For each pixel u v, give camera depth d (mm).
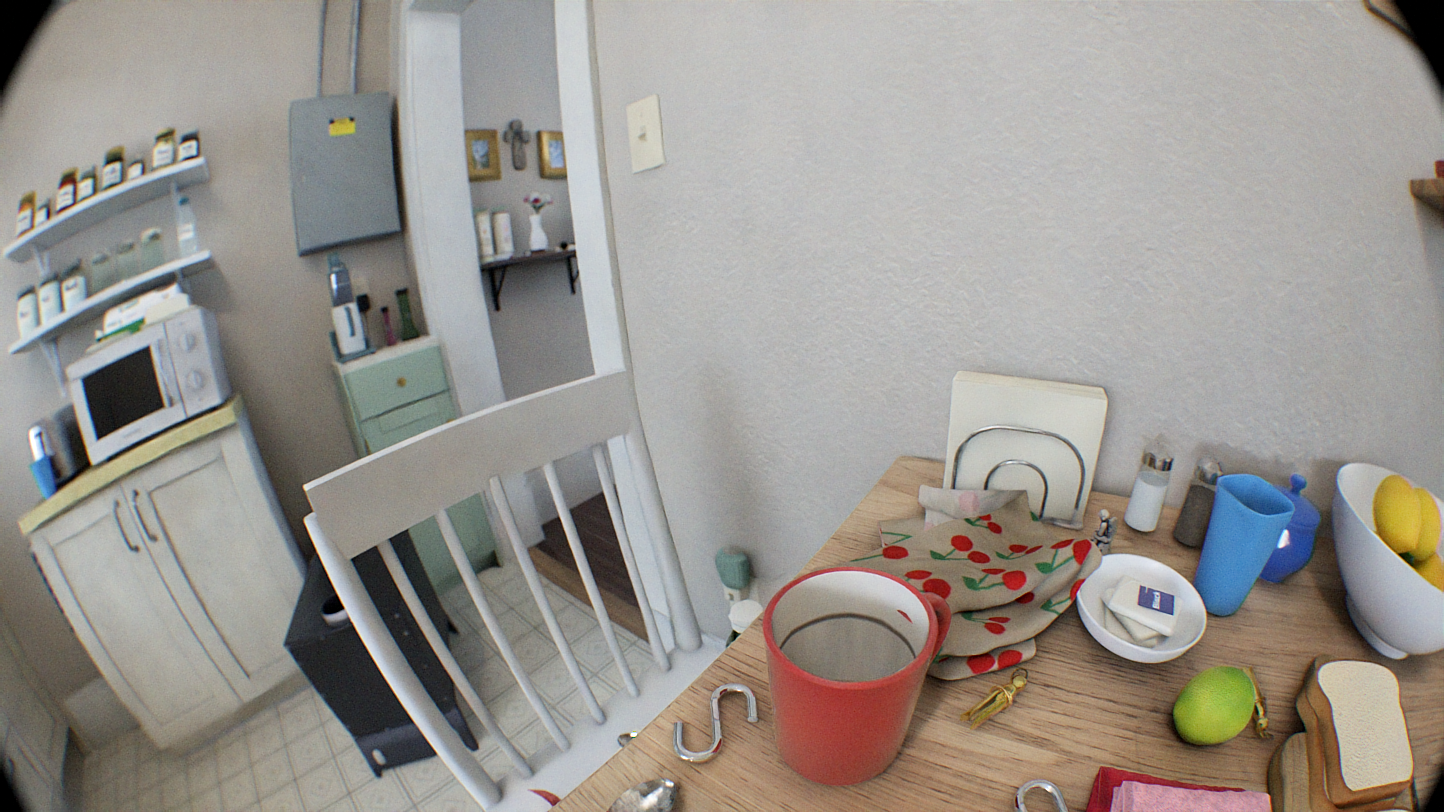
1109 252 352
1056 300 405
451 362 1420
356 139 1087
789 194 547
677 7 521
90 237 444
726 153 576
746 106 532
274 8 697
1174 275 315
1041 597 292
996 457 408
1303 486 202
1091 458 352
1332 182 145
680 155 620
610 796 208
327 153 1024
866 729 178
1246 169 220
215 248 869
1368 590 107
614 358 830
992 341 464
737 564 788
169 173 575
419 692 380
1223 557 217
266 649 875
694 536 897
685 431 810
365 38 1035
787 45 465
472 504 1513
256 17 659
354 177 1125
